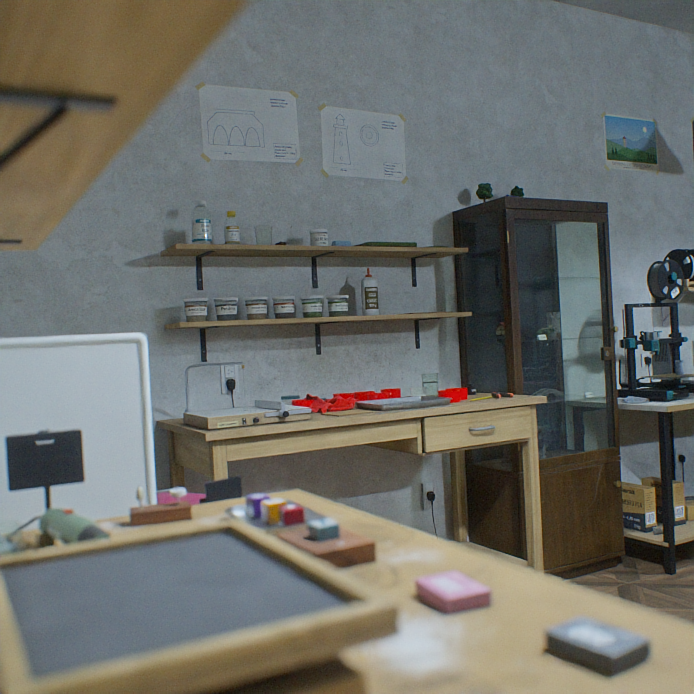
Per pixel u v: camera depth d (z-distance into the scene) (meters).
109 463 1.410
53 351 1.367
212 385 2.972
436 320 3.485
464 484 3.452
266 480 3.072
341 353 3.247
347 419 2.573
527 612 0.695
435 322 3.482
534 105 3.796
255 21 3.085
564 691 0.537
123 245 2.818
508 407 2.939
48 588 0.520
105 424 1.408
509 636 0.642
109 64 0.419
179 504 1.162
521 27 3.766
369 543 0.874
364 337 3.302
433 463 3.463
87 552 0.600
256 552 0.586
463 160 3.577
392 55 3.399
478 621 0.680
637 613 0.676
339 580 0.480
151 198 2.870
